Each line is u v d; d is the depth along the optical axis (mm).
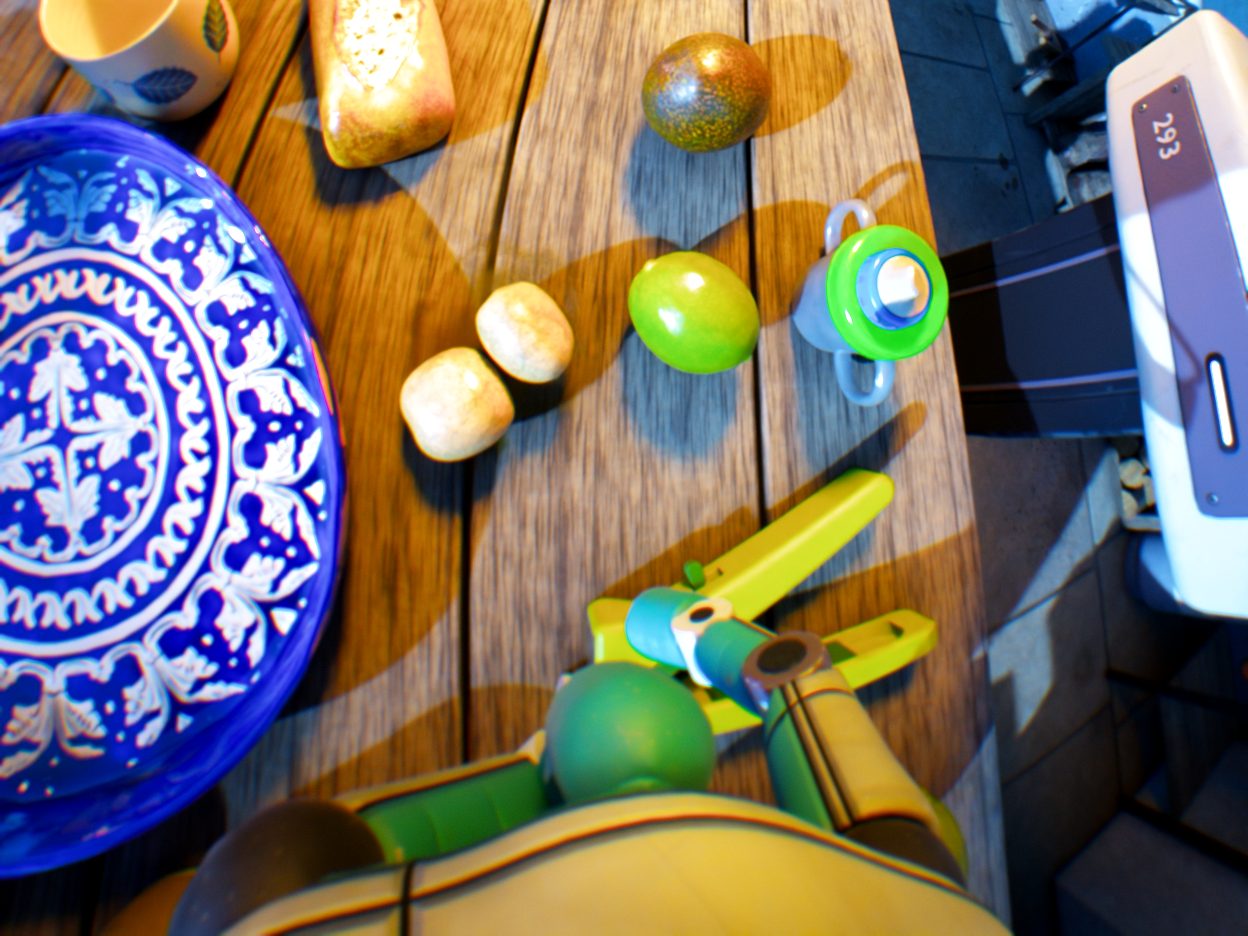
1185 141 182
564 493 171
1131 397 278
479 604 121
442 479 151
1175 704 433
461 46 284
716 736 110
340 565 94
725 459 211
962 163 1464
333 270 182
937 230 1280
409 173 229
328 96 199
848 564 191
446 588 120
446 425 145
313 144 209
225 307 137
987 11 2020
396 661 88
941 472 243
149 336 108
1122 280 340
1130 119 222
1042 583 734
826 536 177
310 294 170
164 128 164
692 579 153
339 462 117
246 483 100
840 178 351
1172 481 115
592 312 233
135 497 69
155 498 73
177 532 71
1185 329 141
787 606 167
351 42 216
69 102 133
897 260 232
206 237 147
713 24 385
